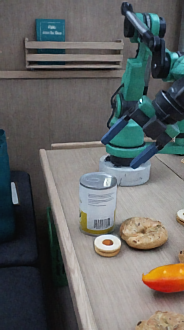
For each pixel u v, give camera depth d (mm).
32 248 1033
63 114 1580
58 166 979
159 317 432
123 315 462
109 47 1440
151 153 536
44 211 1765
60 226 642
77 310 460
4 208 1008
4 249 1016
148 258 581
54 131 1603
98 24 1456
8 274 911
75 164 996
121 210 739
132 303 483
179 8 1509
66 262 550
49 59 1402
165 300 489
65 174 924
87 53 1494
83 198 623
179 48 1509
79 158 1045
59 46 1391
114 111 836
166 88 1648
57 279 1470
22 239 1065
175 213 730
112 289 509
